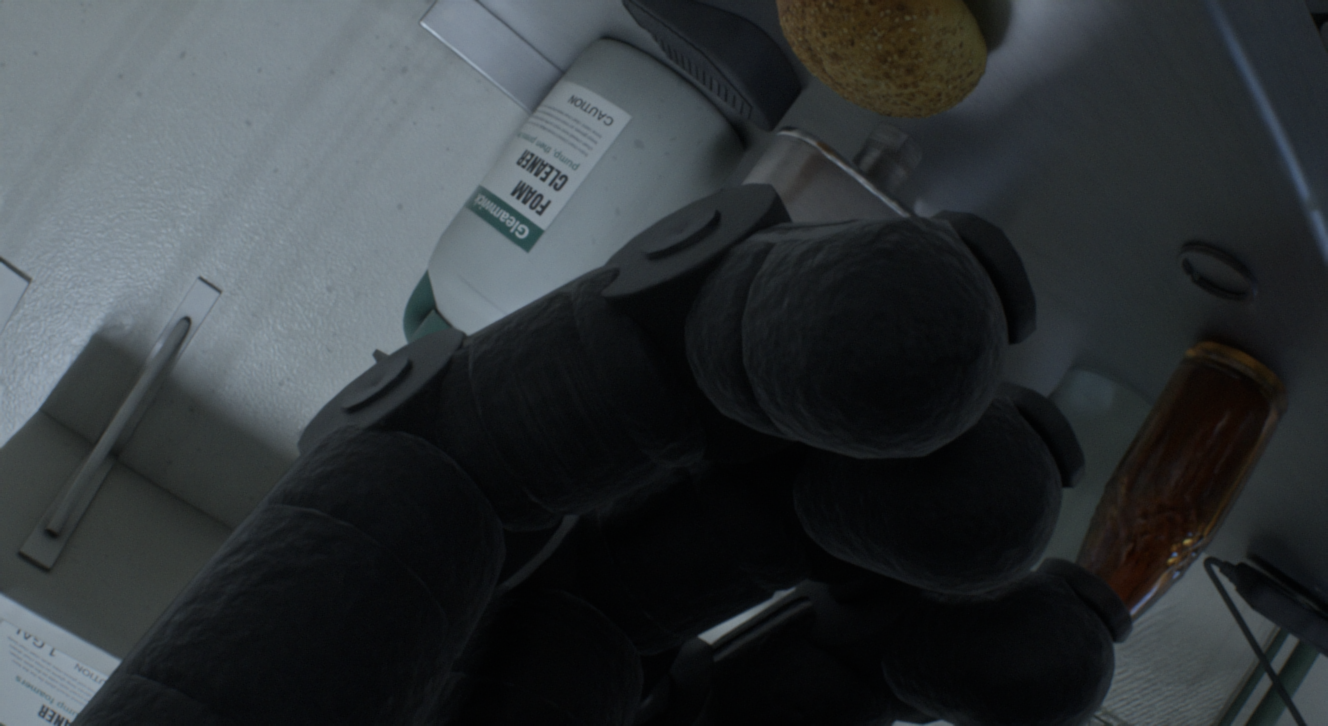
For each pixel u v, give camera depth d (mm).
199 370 651
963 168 351
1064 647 59
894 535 57
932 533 55
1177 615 1294
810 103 404
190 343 644
